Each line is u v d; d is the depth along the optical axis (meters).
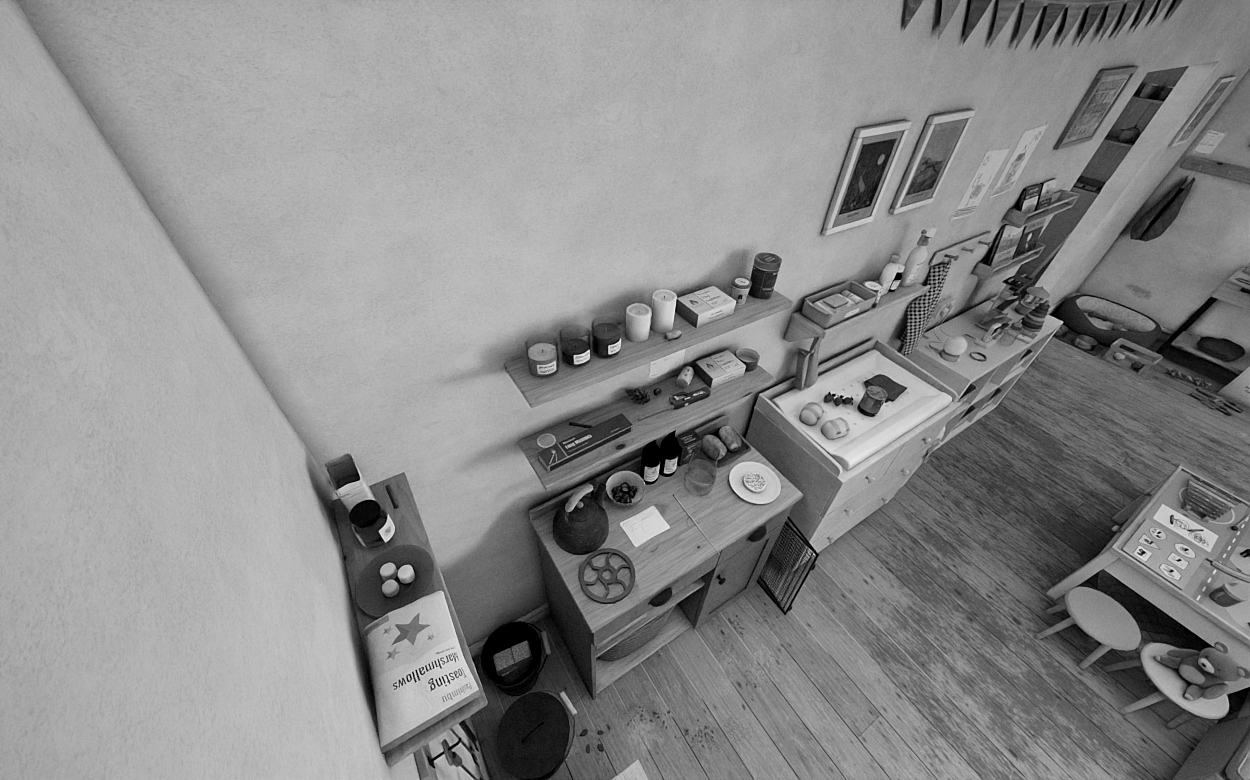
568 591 1.527
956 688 2.109
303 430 1.038
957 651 2.225
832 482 1.909
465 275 1.032
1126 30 2.029
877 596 2.408
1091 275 4.478
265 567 0.593
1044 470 3.069
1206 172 3.687
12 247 0.367
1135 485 3.004
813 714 2.016
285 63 0.686
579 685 2.065
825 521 2.097
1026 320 2.892
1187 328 4.031
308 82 0.711
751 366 1.710
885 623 2.309
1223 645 1.804
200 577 0.442
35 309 0.365
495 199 0.970
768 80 1.166
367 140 0.793
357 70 0.734
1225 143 3.576
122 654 0.315
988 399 3.172
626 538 1.648
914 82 1.471
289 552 0.697
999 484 2.970
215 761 0.362
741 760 1.891
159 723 0.323
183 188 0.705
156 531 0.404
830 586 2.438
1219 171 3.633
